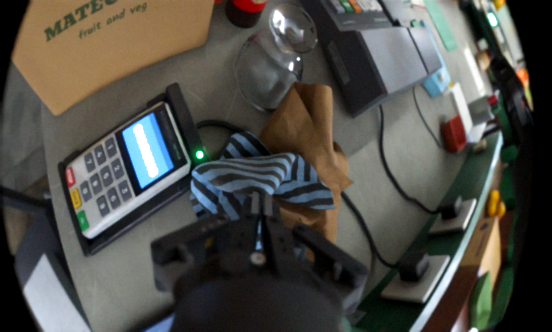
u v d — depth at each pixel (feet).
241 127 1.070
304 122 0.928
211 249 0.528
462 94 1.915
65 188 0.682
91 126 0.840
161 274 0.386
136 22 0.712
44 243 2.251
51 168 0.733
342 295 0.385
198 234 0.453
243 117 1.082
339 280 0.421
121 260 0.792
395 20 1.333
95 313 0.695
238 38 1.156
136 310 0.768
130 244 0.819
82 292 0.692
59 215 0.716
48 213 2.399
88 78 0.764
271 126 0.989
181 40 0.963
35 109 2.856
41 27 0.410
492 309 1.740
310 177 0.913
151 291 0.809
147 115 0.813
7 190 1.409
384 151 1.338
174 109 0.879
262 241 0.585
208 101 1.042
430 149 1.533
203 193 0.874
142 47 0.846
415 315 0.739
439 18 2.211
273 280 0.247
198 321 0.204
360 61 1.083
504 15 2.384
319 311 0.229
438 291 0.778
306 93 0.978
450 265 0.837
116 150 0.748
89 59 0.688
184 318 0.219
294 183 0.966
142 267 0.817
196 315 0.213
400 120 1.451
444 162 1.588
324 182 0.974
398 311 0.837
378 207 1.243
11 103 2.583
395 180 1.302
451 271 0.833
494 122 3.704
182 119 0.877
